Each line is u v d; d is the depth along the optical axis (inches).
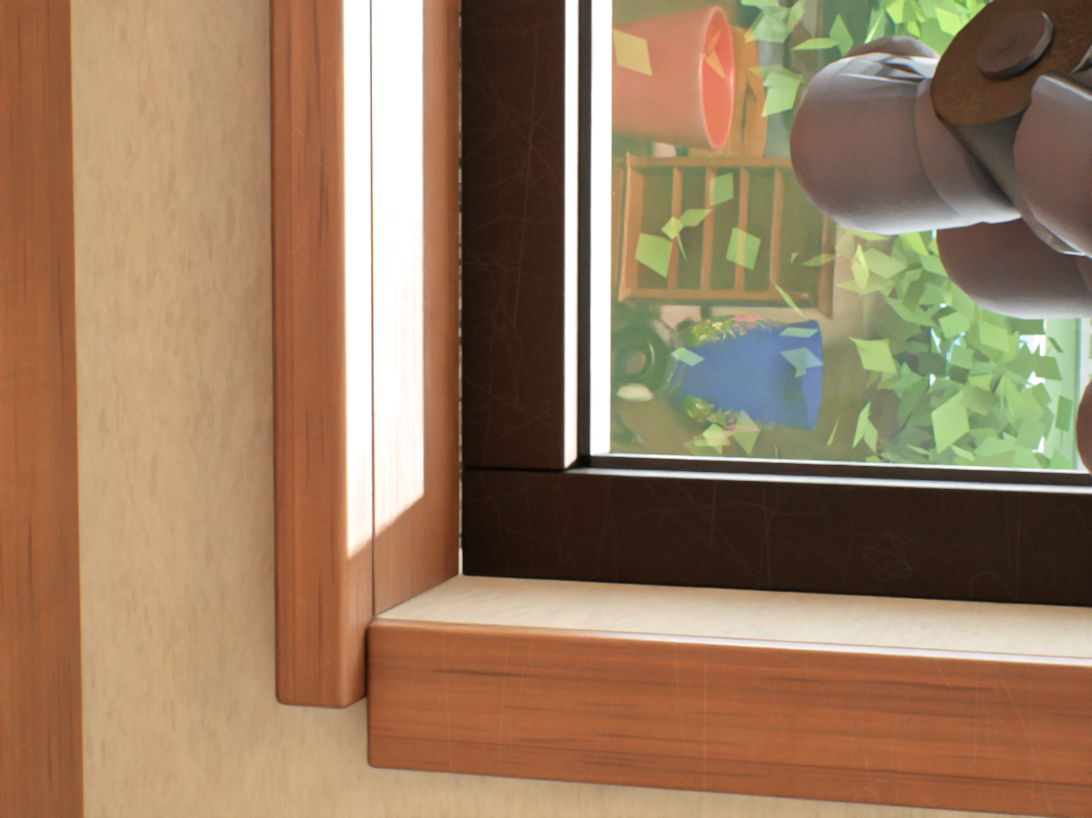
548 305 41.25
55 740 38.70
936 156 5.93
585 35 41.50
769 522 40.57
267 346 38.45
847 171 6.14
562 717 37.11
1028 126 5.60
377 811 38.67
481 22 41.11
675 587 41.09
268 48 37.98
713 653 36.37
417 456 39.93
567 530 41.53
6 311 36.84
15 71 36.88
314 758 38.88
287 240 36.93
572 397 41.72
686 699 36.55
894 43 6.33
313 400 37.05
